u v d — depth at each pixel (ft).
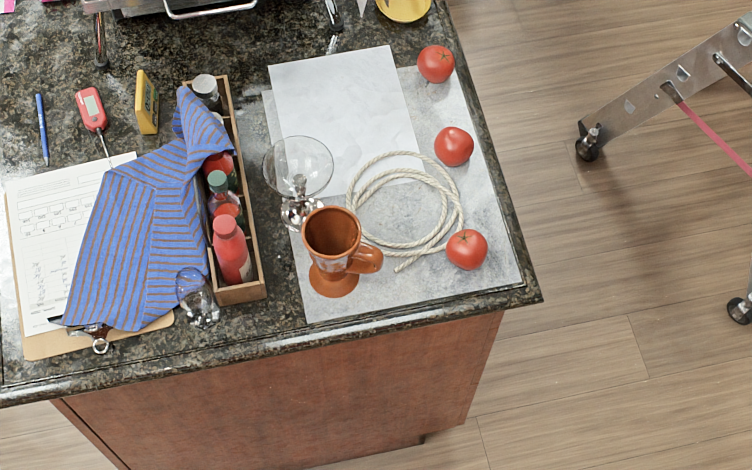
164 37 5.443
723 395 7.593
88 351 4.557
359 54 5.400
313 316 4.657
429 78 5.219
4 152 5.071
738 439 7.426
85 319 4.578
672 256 8.166
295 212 4.889
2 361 4.527
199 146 4.437
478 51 9.157
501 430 7.439
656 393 7.595
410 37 5.466
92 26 5.475
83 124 5.160
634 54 9.171
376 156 5.060
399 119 5.198
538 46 9.197
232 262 4.363
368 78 5.322
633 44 9.228
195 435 5.877
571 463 7.325
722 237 8.259
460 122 5.197
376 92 5.279
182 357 4.571
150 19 5.503
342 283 4.679
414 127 5.177
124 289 4.688
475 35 9.247
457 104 5.252
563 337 7.808
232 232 4.231
